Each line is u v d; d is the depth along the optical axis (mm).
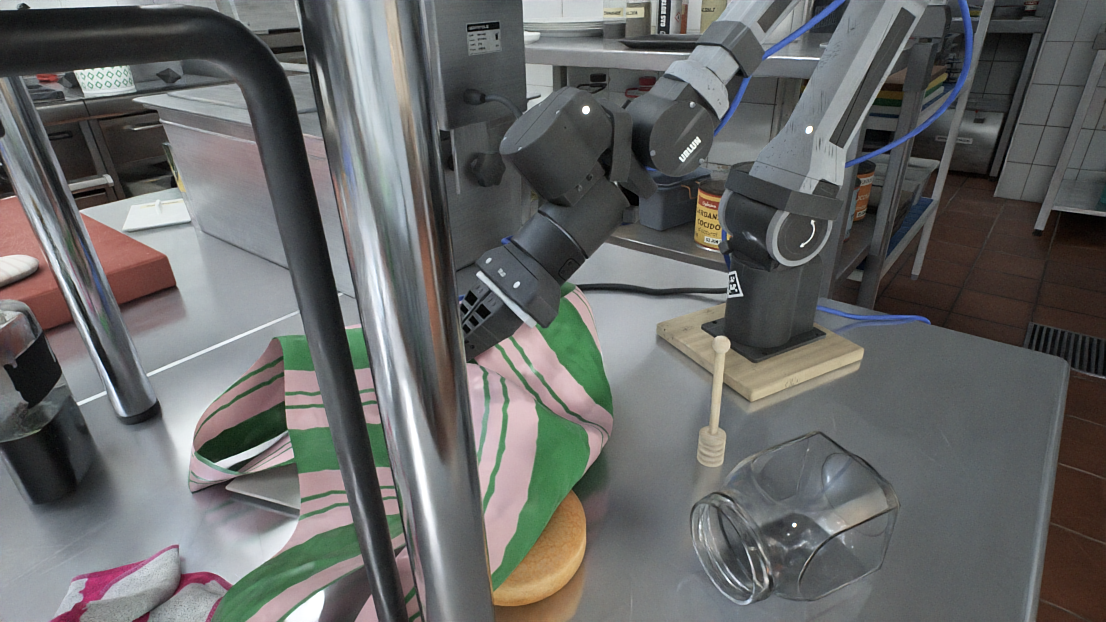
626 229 1721
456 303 195
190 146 870
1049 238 2962
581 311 524
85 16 144
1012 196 3474
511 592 356
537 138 421
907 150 1614
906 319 661
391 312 182
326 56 150
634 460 481
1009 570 382
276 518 440
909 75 1298
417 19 155
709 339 613
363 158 161
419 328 186
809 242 533
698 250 1569
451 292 191
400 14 150
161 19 155
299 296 212
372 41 148
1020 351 599
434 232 177
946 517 421
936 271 2682
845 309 686
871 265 1781
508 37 670
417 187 168
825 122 509
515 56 687
